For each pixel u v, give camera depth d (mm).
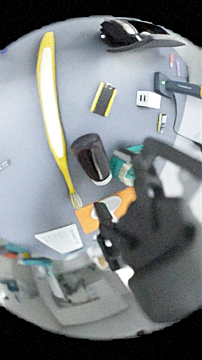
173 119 225
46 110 83
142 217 58
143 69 96
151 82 121
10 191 128
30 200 163
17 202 148
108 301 1201
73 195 194
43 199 180
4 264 625
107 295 1254
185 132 261
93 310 893
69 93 94
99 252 831
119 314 697
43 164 139
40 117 96
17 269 1072
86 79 88
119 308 954
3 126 72
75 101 105
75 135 138
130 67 90
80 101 108
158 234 52
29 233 221
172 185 380
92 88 101
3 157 94
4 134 79
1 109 56
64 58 52
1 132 74
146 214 56
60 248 386
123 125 167
